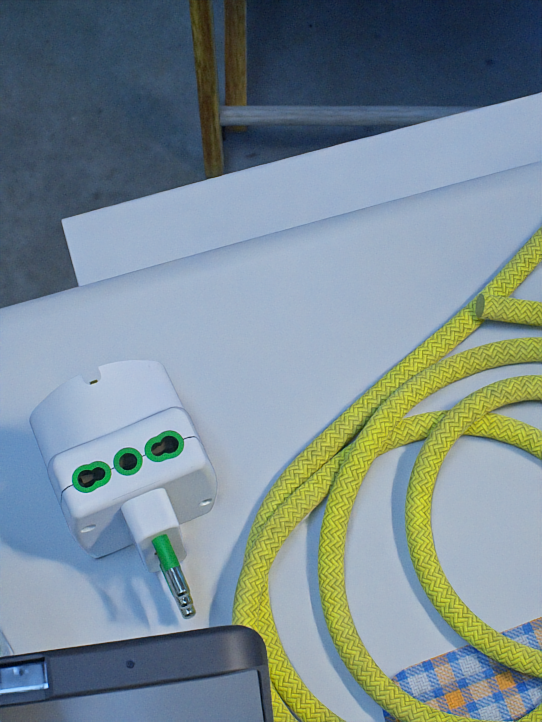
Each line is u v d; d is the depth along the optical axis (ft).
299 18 5.203
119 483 1.385
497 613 1.494
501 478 1.556
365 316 1.633
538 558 1.519
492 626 1.489
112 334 1.620
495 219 1.687
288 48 5.147
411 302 1.641
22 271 4.768
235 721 1.106
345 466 1.511
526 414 1.587
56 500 1.539
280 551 1.520
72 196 4.887
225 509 1.538
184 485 1.423
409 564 1.516
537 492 1.550
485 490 1.550
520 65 5.131
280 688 1.437
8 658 0.933
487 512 1.540
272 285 1.648
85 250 1.734
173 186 4.905
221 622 1.487
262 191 1.770
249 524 1.532
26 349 1.611
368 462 1.513
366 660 1.444
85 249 1.734
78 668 0.929
